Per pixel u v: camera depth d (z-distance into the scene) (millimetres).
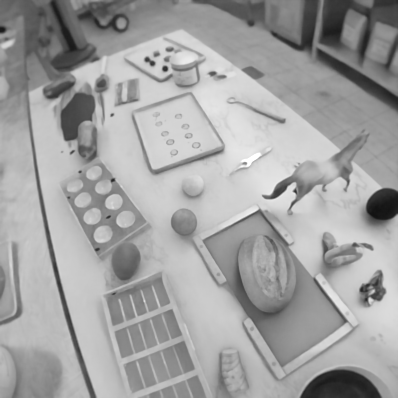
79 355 500
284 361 441
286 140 723
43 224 667
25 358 485
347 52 2196
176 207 646
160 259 578
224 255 565
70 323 541
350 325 450
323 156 679
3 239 656
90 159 774
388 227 552
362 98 2124
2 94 1061
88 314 528
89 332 507
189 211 570
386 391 344
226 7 3506
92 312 529
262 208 605
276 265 462
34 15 3205
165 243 598
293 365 428
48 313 536
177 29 3230
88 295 550
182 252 582
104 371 464
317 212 595
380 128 1915
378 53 2030
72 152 799
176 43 1089
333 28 2518
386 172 1693
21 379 462
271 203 622
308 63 2481
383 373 404
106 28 3600
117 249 538
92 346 492
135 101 904
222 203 637
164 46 1104
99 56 3088
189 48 1042
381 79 1939
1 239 657
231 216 616
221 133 765
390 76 1955
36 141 862
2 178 786
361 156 1789
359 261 522
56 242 632
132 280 559
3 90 1075
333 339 441
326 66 2429
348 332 453
